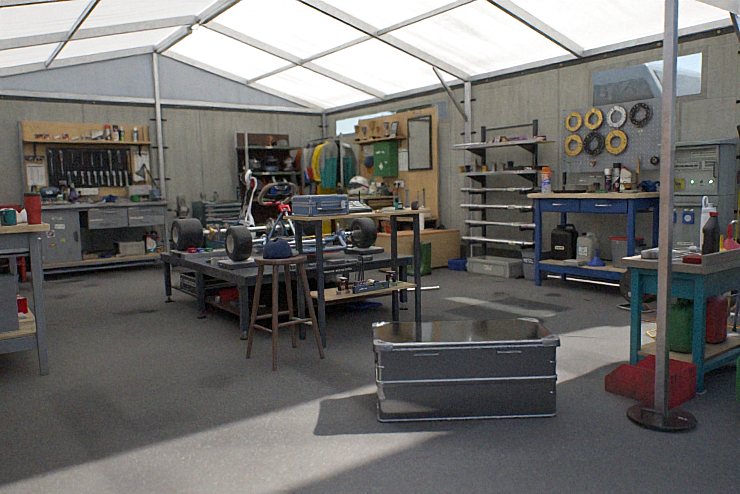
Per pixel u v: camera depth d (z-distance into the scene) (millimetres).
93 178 7591
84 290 6118
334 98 8954
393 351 2501
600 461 2149
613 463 2132
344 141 9226
